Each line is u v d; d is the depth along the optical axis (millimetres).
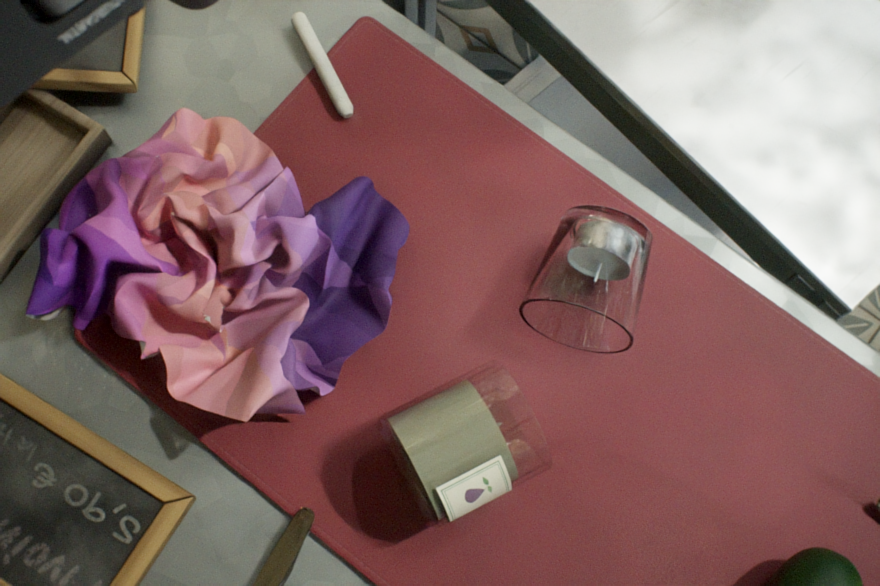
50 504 621
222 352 642
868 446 638
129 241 612
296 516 619
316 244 639
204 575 619
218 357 638
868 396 646
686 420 641
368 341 630
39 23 216
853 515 627
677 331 656
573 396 644
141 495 624
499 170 683
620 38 749
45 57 217
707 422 641
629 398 644
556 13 754
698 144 728
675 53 746
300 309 622
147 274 623
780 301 666
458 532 622
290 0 720
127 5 221
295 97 696
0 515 619
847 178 722
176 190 656
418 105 695
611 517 625
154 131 694
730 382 647
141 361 648
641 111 735
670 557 619
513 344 653
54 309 624
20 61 215
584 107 1323
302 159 684
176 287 625
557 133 696
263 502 630
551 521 624
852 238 711
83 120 671
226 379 611
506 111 700
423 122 692
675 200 1291
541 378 647
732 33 751
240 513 629
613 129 1316
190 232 637
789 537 623
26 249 668
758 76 742
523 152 687
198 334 649
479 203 677
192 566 620
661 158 764
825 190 720
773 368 650
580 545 621
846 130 732
